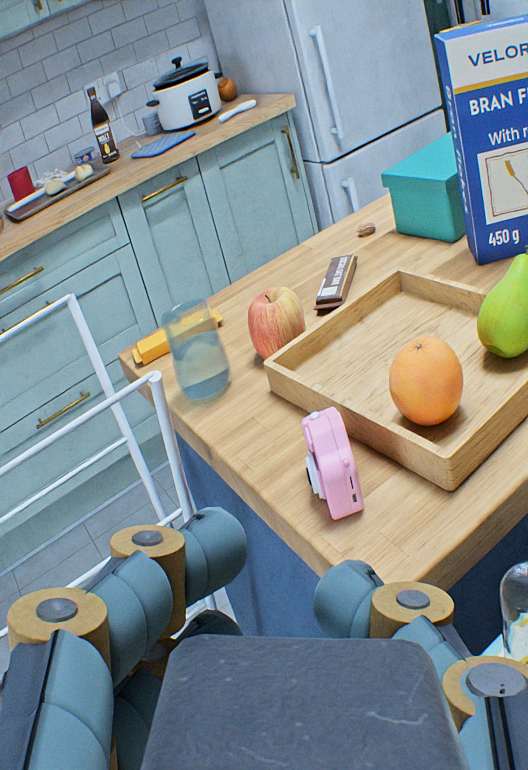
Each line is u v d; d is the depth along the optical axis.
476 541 0.582
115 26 2.534
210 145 2.223
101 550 2.282
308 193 2.509
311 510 0.658
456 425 0.677
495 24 0.823
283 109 2.323
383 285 0.908
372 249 1.087
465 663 0.099
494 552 0.603
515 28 0.794
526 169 0.872
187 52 2.713
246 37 2.486
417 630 0.111
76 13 2.442
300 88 2.329
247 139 2.329
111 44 2.546
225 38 2.622
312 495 0.674
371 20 2.318
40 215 2.073
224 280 2.424
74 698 0.076
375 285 0.901
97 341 2.247
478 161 0.872
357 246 1.113
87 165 2.254
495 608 0.631
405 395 0.661
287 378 0.794
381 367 0.802
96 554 2.273
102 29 2.511
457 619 0.600
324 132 2.340
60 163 2.573
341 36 2.274
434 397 0.650
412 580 0.552
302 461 0.721
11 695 0.077
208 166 2.282
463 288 0.825
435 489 0.625
